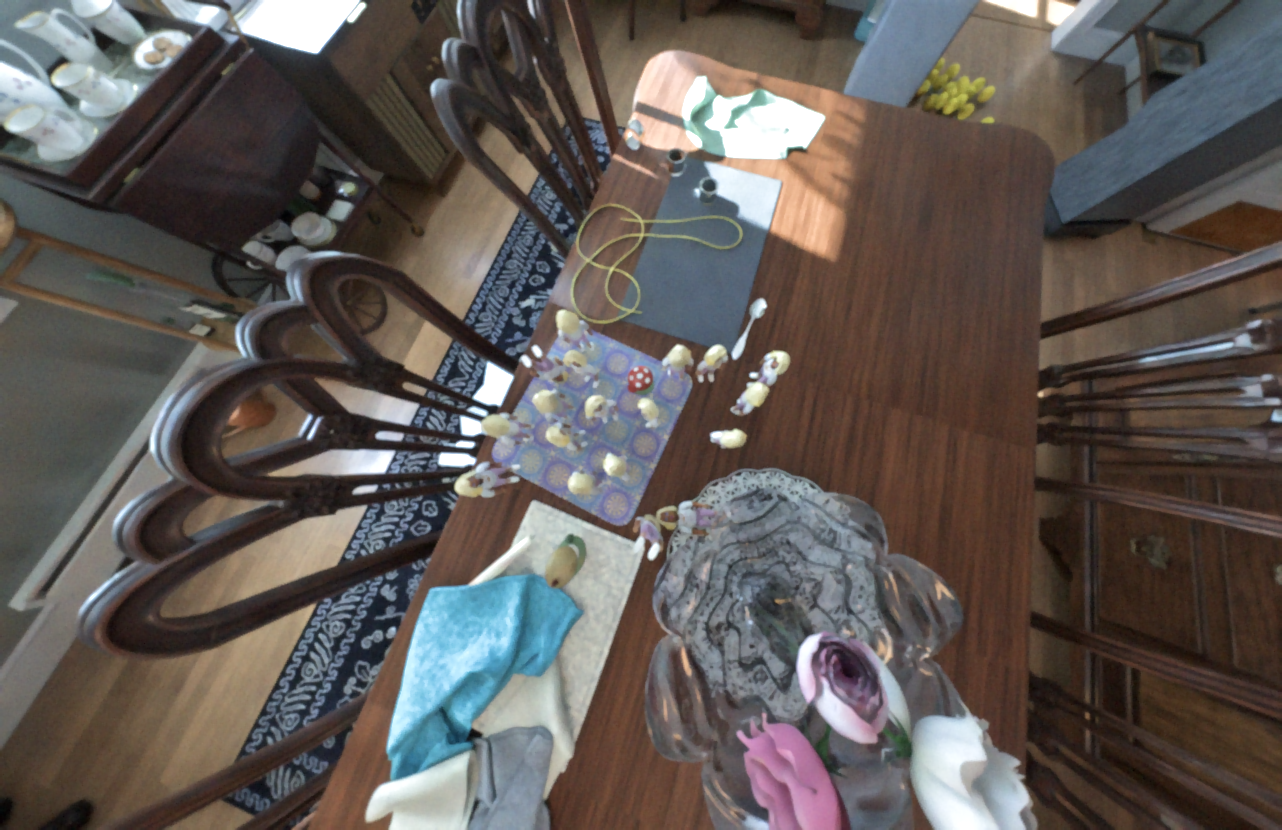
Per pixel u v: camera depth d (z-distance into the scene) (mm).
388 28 1136
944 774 188
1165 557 897
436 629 428
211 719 1061
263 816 409
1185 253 1486
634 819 398
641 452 507
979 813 175
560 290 580
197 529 1206
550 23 548
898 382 535
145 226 1013
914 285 580
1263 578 751
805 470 500
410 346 1386
